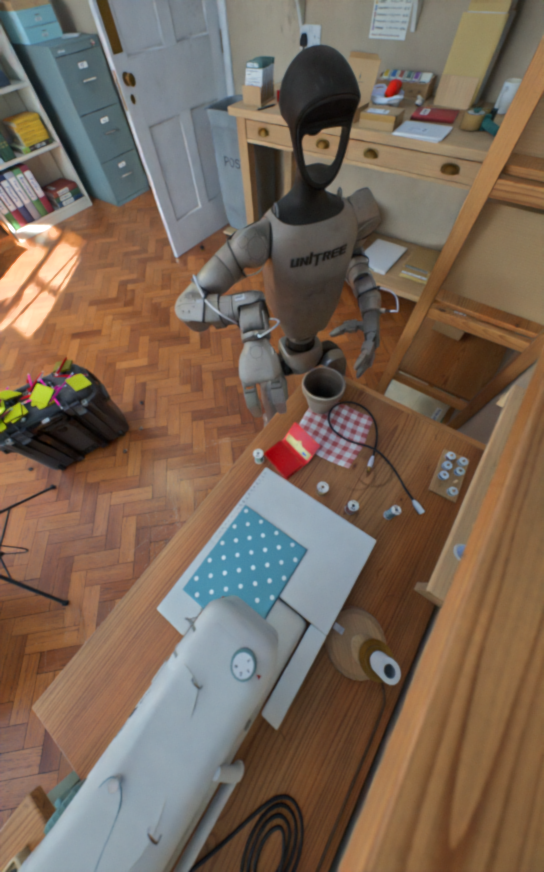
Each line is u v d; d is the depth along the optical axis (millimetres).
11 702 1106
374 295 729
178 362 1919
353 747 470
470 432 1045
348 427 759
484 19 1208
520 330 836
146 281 2374
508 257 773
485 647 138
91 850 238
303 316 727
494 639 140
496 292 847
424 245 2095
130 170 2952
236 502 677
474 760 121
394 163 1404
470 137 1257
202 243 2612
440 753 122
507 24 1224
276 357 538
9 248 2736
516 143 577
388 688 504
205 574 532
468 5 1297
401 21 1434
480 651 138
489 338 877
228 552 548
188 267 2441
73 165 2974
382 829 113
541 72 496
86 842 241
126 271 2458
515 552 158
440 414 1473
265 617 493
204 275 572
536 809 113
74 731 497
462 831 112
